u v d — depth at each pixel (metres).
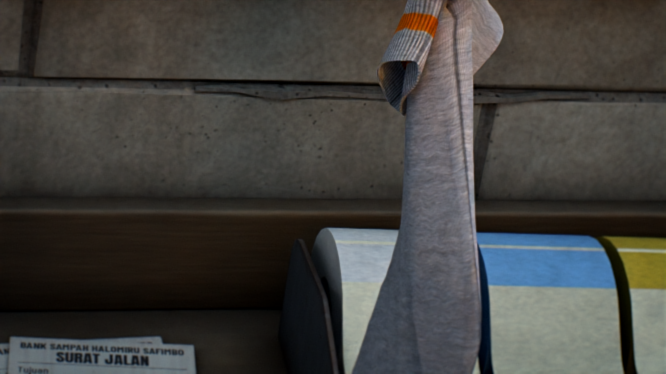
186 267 1.028
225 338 1.021
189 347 1.000
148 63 0.990
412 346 0.634
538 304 0.942
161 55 0.990
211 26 0.989
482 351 0.944
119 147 1.008
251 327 1.035
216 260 1.030
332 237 0.950
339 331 0.922
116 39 0.979
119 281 1.021
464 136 0.588
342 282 0.923
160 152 1.016
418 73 0.586
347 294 0.920
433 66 0.595
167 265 1.024
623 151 1.092
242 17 0.991
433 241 0.605
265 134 1.026
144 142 1.011
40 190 1.009
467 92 0.589
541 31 1.041
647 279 0.964
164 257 1.021
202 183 1.031
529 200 1.083
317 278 0.943
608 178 1.098
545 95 1.058
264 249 1.035
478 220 1.061
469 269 0.589
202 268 1.030
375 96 1.031
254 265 1.038
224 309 1.049
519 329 0.936
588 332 0.944
